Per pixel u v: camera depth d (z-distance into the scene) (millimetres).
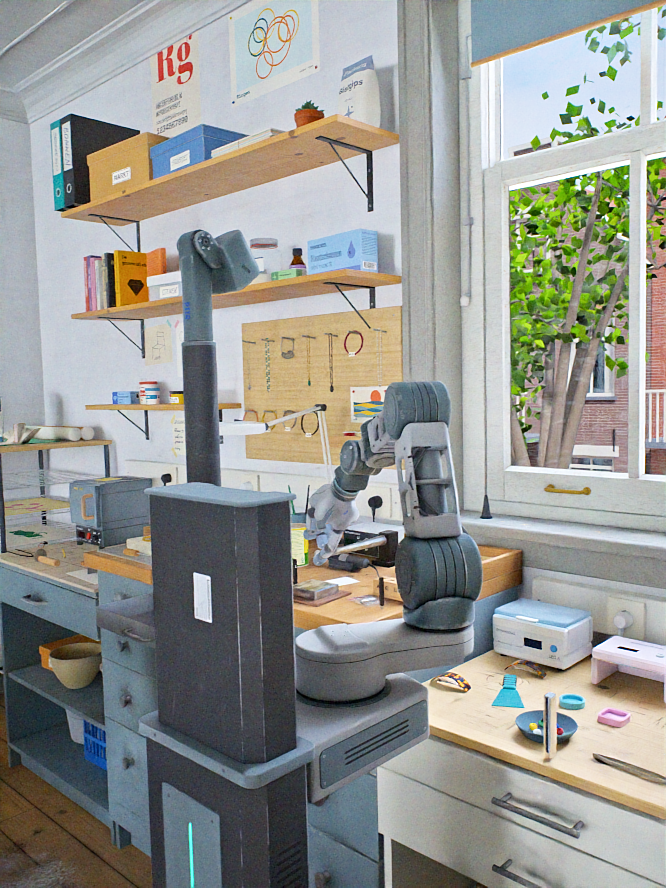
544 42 1884
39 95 3436
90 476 3348
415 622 1190
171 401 2735
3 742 3088
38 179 3591
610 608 1751
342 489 1577
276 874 935
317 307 2398
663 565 1698
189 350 1149
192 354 1148
